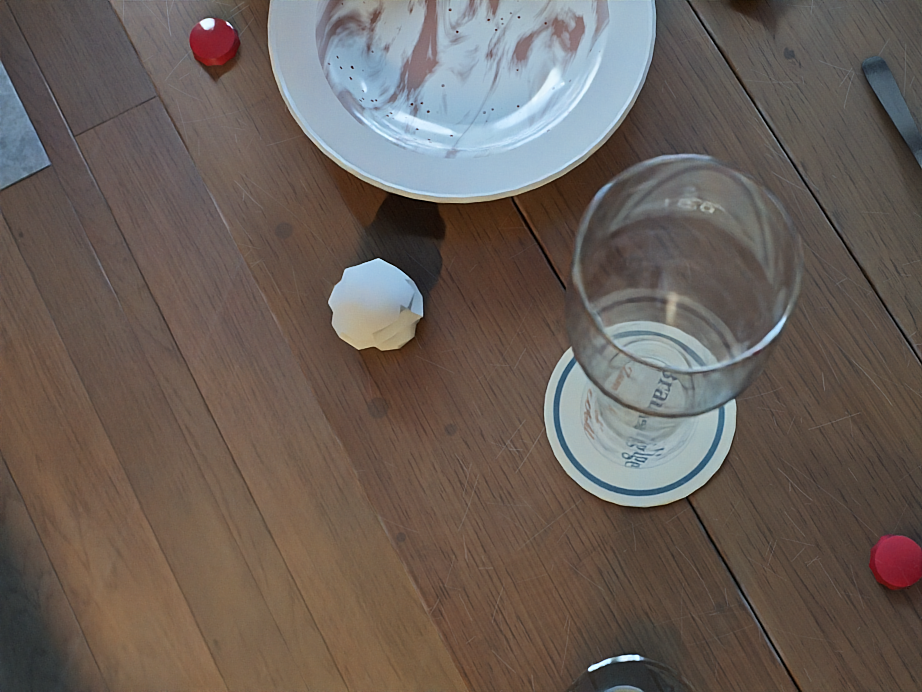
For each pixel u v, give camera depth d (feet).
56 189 4.570
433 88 1.959
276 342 4.426
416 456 1.839
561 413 1.847
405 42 1.978
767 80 1.983
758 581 1.792
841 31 2.003
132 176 4.581
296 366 4.405
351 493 4.295
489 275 1.906
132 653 4.168
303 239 1.921
